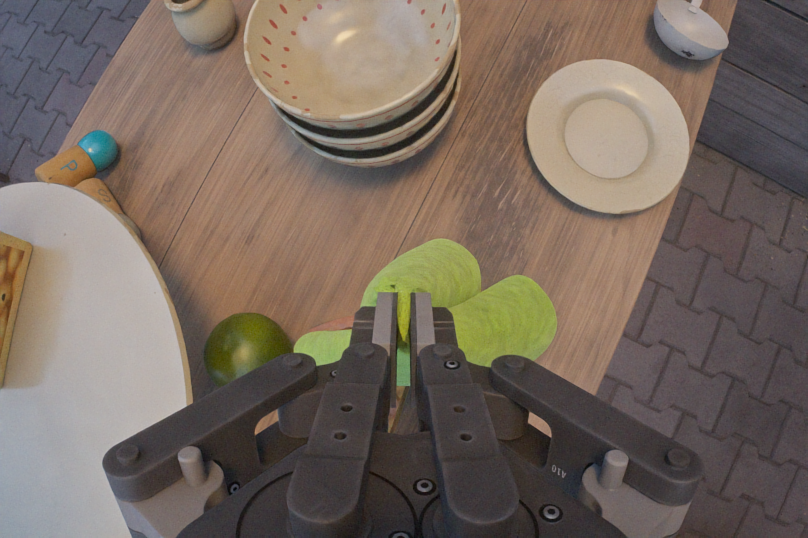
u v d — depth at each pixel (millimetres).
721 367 1276
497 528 79
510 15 490
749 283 1305
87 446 315
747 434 1237
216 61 512
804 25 815
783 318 1278
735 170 1363
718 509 1210
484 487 85
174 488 99
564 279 442
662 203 445
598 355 429
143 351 323
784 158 1215
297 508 79
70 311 333
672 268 1332
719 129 1268
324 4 398
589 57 475
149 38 528
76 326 331
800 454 1209
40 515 310
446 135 474
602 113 457
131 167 500
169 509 94
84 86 1615
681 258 1334
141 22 534
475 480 86
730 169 1361
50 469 315
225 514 87
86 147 462
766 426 1235
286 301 461
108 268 335
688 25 469
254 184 483
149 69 520
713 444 1242
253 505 89
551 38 482
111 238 339
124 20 1650
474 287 271
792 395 1240
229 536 82
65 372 326
